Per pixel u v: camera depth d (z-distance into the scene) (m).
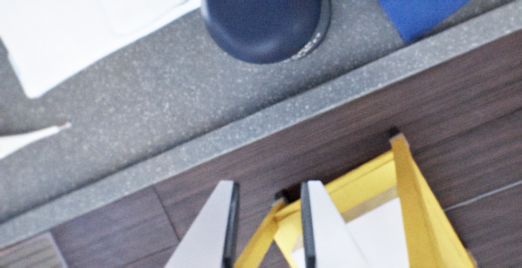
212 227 0.124
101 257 1.456
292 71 0.372
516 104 1.246
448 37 0.340
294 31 0.283
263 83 0.376
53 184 0.411
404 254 1.012
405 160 0.944
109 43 0.373
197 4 0.363
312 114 0.361
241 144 0.371
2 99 0.403
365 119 1.297
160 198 1.402
